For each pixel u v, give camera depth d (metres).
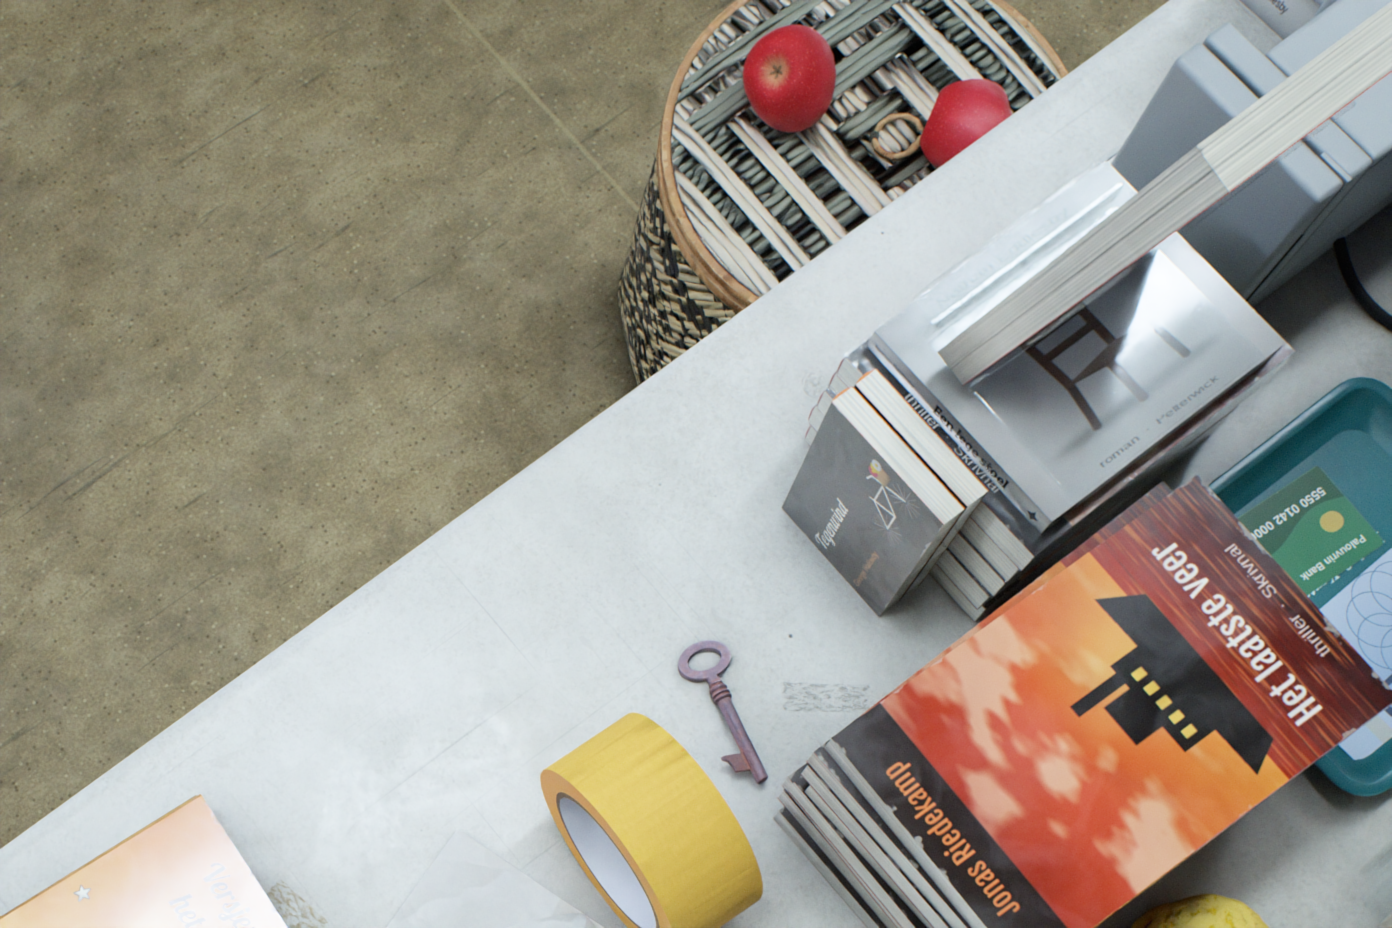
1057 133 1.002
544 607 0.945
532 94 2.182
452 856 0.913
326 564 2.052
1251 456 0.937
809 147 1.668
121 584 2.051
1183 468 0.956
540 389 2.095
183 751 0.932
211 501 2.072
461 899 0.907
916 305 0.859
